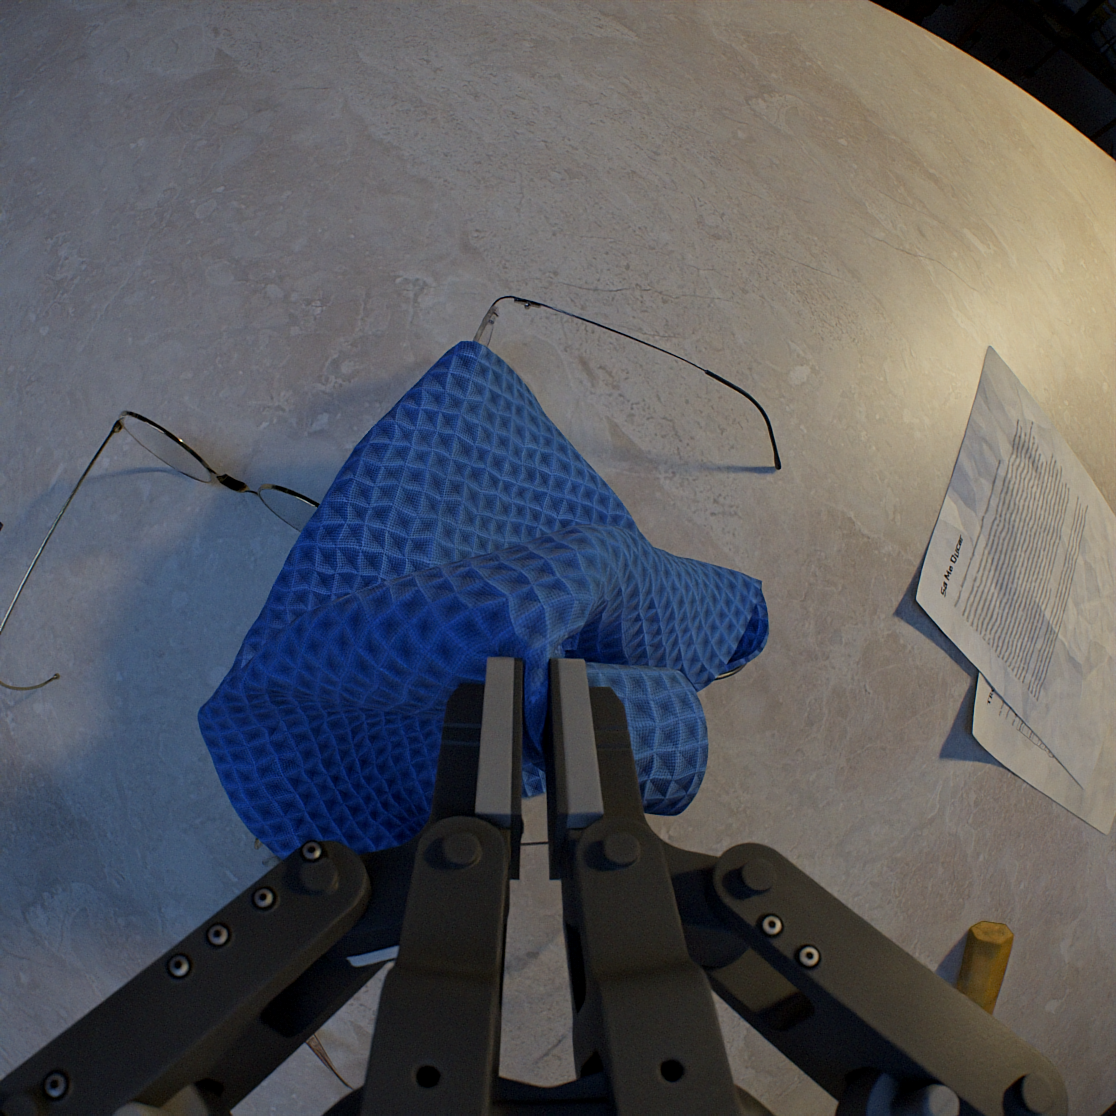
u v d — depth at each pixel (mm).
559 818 73
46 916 164
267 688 135
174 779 188
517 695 93
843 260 276
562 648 115
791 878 62
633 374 242
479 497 183
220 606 200
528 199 244
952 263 300
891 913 238
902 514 262
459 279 233
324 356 219
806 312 265
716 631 201
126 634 191
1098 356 334
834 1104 219
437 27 251
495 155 244
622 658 177
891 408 268
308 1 239
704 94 277
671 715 130
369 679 123
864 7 346
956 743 255
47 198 198
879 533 257
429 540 169
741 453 247
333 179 228
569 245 244
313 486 212
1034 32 918
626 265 248
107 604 190
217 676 197
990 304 303
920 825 246
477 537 182
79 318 198
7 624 178
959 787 253
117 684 188
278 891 56
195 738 192
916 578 259
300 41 234
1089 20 718
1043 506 288
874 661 249
